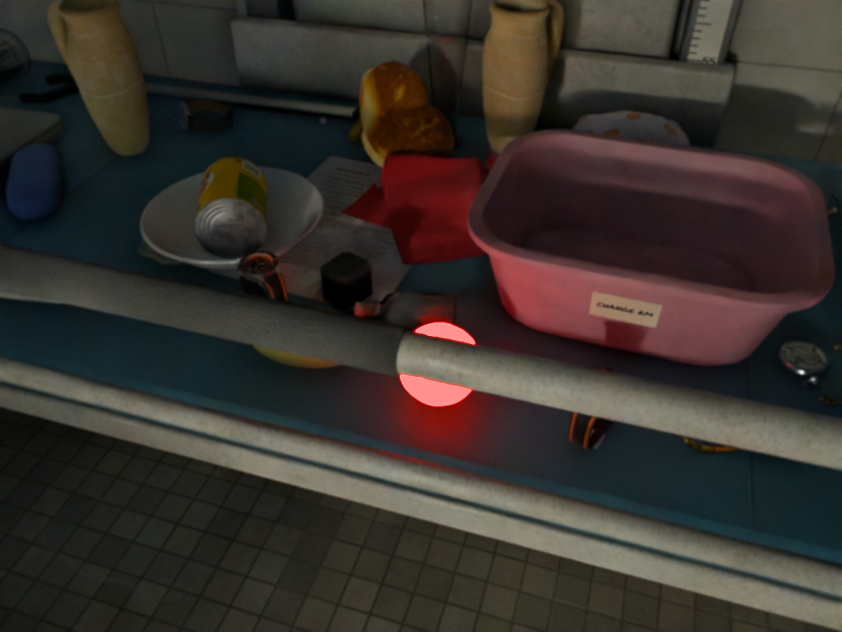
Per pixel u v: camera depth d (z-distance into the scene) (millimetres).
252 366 693
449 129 992
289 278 799
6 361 612
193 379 680
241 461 672
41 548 1167
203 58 1409
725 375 680
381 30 1118
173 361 699
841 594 460
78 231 874
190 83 1218
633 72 1019
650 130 892
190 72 1438
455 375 436
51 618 1077
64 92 1172
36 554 1159
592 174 832
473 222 681
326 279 748
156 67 1455
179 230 852
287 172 900
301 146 1041
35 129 1037
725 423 398
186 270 812
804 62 1093
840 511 564
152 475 1278
